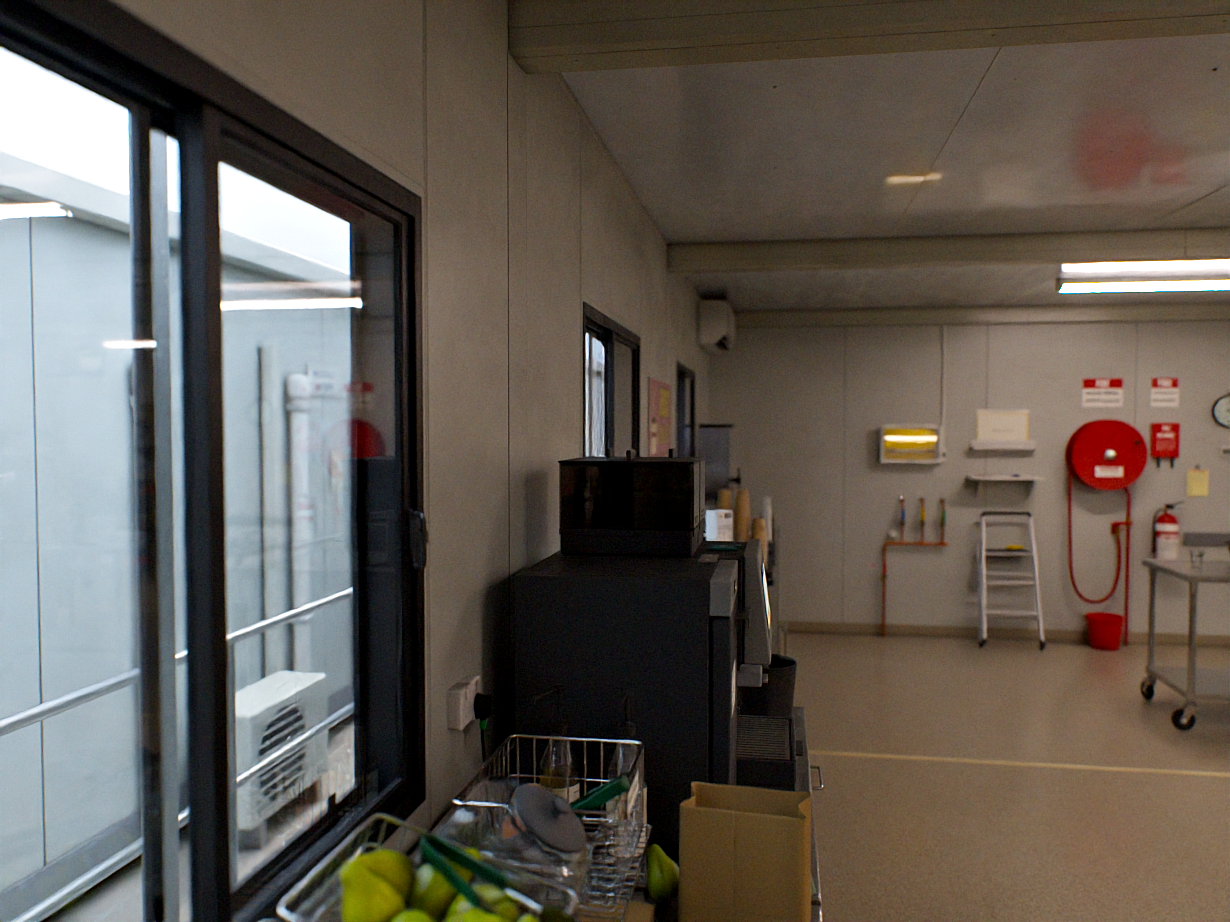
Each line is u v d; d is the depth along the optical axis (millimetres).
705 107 2884
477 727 1935
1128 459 7402
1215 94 2766
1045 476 7691
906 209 4242
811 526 8001
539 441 2415
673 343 5403
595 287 3127
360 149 1379
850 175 3665
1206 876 3693
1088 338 7600
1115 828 4134
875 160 3458
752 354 8025
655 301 4618
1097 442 7433
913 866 3774
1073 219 4436
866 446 7905
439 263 1700
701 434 7048
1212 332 7454
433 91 1665
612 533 2184
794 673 2718
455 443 1791
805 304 7533
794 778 2135
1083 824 4175
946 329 7769
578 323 2869
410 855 1586
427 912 1116
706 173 3637
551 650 1898
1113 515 7620
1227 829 4125
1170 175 3660
